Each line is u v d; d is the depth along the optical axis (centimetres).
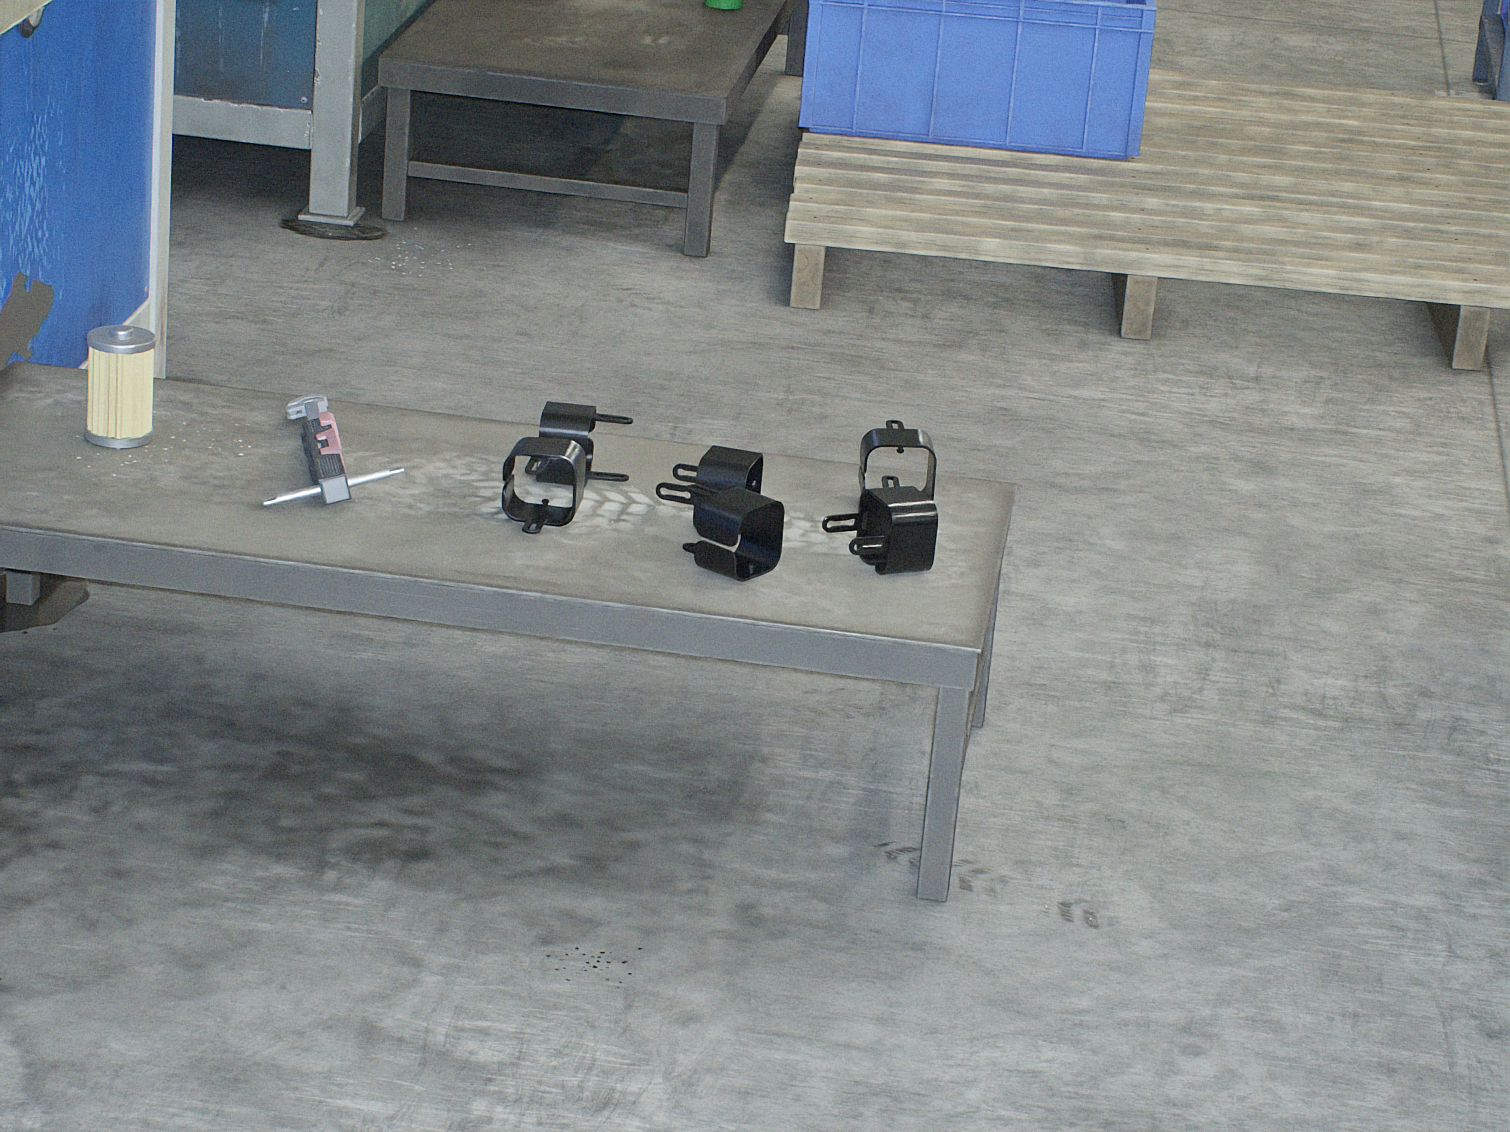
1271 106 639.9
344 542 373.9
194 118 569.6
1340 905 378.9
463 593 367.1
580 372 515.4
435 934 356.7
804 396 513.8
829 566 378.9
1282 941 370.2
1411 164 611.4
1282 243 556.4
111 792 379.7
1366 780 408.5
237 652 415.5
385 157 572.2
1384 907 379.3
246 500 382.5
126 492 381.8
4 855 364.6
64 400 406.1
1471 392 540.2
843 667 364.5
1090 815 394.1
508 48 577.9
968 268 577.3
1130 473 495.5
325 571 368.2
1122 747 411.4
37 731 391.9
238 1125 320.8
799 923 365.2
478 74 564.6
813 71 588.9
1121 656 435.8
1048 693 423.8
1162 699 424.9
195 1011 338.8
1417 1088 344.4
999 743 409.6
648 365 520.7
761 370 522.8
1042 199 568.1
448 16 594.0
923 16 586.4
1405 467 506.9
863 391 517.9
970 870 379.0
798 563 379.0
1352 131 623.4
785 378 520.4
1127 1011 353.7
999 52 588.1
